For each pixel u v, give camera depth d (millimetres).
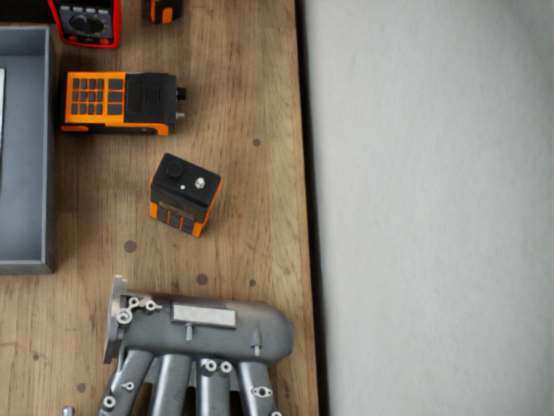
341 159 659
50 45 715
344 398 650
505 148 359
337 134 673
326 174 714
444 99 433
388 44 532
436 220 445
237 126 752
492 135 373
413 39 482
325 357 718
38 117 743
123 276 709
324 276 722
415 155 479
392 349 524
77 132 737
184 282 709
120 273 709
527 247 339
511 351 354
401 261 505
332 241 691
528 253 338
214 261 715
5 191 722
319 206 742
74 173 733
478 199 389
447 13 428
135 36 774
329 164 702
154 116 707
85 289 704
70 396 679
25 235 712
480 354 387
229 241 721
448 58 427
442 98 435
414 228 481
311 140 778
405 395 498
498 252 367
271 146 748
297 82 767
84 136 744
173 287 708
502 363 363
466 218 403
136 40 773
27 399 677
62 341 691
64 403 677
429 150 455
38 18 764
